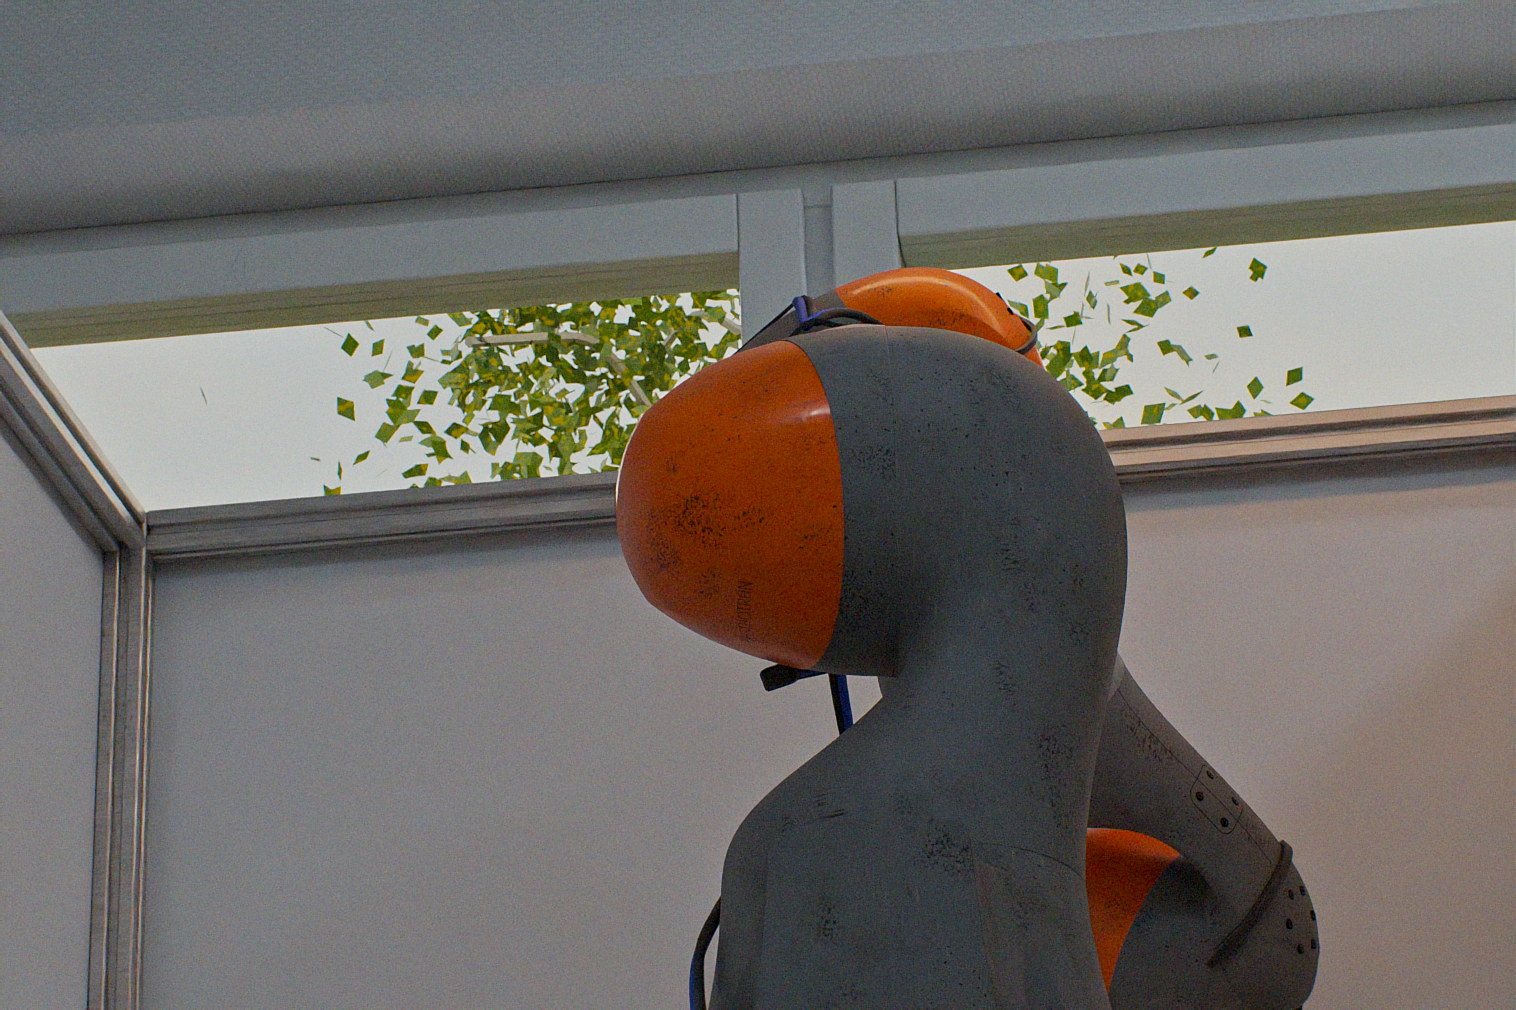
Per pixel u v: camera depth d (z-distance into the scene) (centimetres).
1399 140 388.4
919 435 209.4
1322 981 292.3
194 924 305.7
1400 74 386.5
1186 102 390.1
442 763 307.6
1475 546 302.6
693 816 303.3
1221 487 307.0
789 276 391.6
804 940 194.8
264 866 306.6
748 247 393.3
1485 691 298.4
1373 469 305.9
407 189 401.3
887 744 204.6
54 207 402.9
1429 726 298.1
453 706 309.2
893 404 210.1
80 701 305.8
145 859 307.6
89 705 307.9
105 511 307.9
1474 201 388.7
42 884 293.6
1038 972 200.2
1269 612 302.9
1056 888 203.8
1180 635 303.2
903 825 196.2
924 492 208.8
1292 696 300.3
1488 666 299.1
